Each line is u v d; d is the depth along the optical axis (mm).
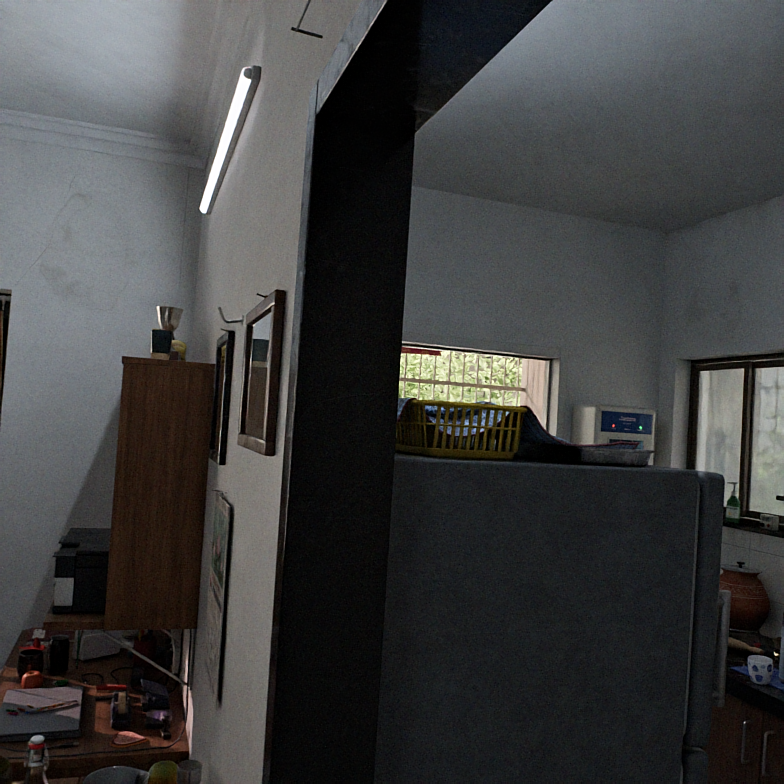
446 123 2667
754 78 2163
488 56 723
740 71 2128
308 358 886
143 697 2201
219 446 1574
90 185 2934
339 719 890
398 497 1048
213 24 2039
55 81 2496
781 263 3141
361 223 912
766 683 2426
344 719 892
